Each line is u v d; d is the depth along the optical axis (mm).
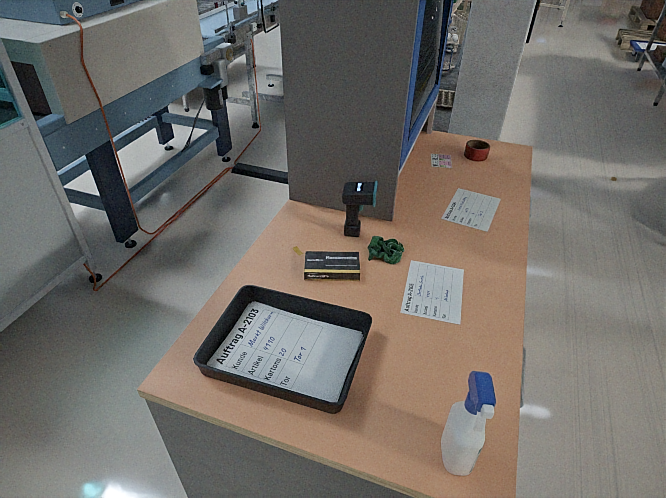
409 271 1274
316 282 1236
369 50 1158
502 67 2029
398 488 838
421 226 1439
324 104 1289
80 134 2268
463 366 1031
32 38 2000
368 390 980
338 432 906
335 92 1257
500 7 1896
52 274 2318
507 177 1680
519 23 1907
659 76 4737
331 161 1395
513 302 1188
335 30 1157
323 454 871
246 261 1298
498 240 1389
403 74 1165
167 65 2741
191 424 997
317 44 1194
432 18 1695
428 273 1269
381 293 1207
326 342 1069
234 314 1123
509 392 981
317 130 1347
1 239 2016
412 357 1048
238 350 1048
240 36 3576
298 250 1338
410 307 1168
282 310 1149
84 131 2286
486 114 2174
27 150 2037
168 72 2774
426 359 1045
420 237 1395
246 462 1019
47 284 2285
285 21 1187
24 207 2086
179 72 2865
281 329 1098
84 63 2171
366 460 863
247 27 3642
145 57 2558
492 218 1476
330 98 1272
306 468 932
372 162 1348
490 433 908
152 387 978
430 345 1076
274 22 4040
